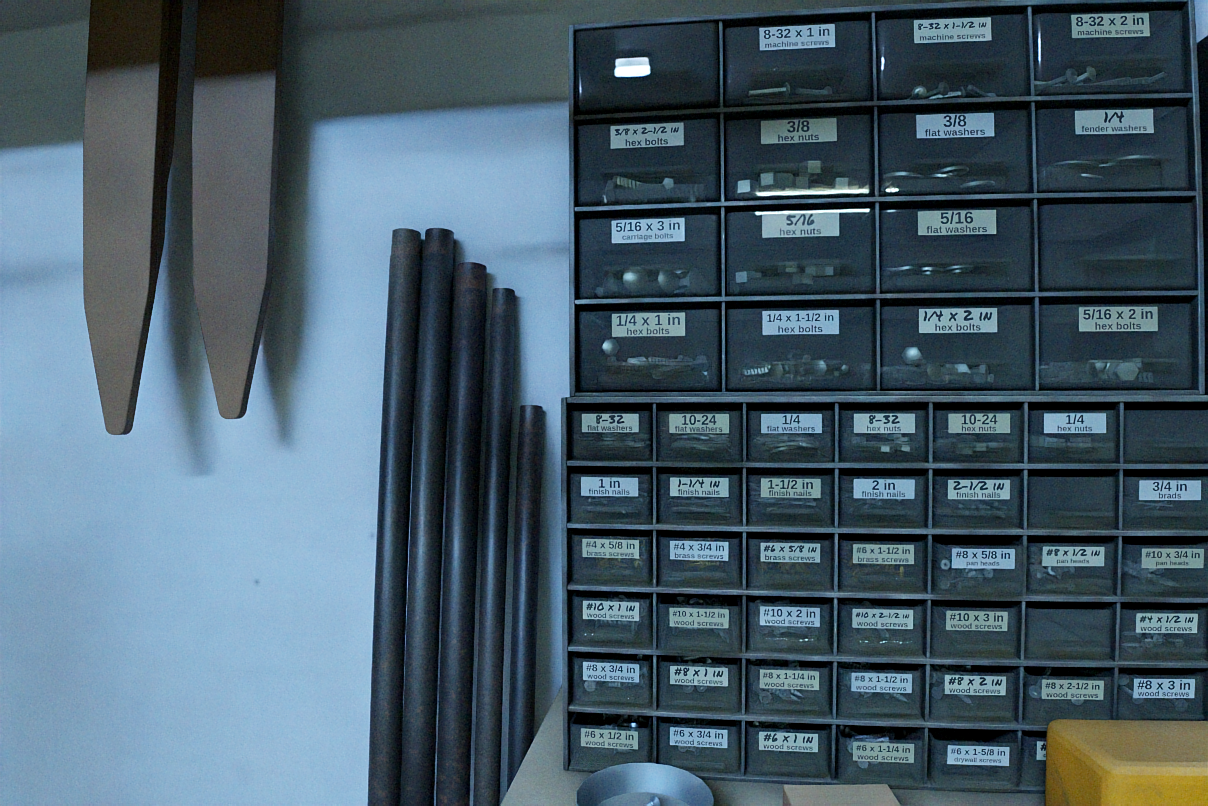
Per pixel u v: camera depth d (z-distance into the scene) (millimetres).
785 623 467
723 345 482
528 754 511
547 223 643
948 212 460
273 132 615
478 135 651
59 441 715
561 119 640
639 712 481
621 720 540
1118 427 441
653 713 479
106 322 611
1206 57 451
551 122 641
